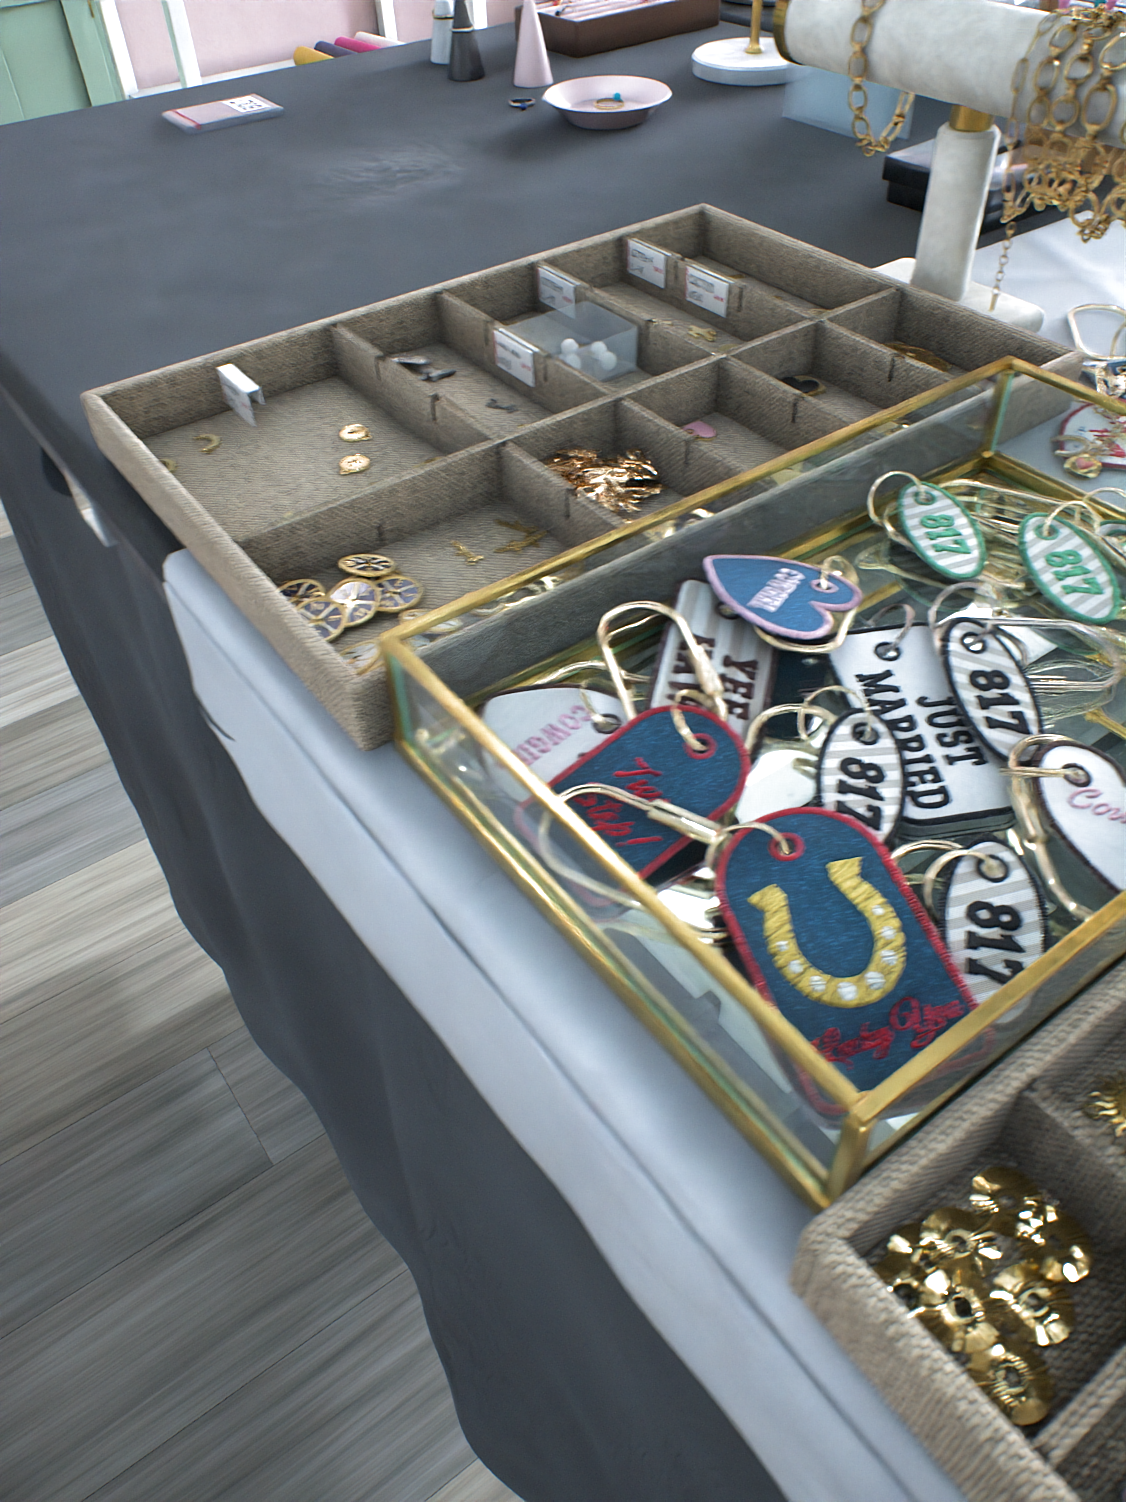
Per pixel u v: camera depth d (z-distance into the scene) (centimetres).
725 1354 26.7
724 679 35.0
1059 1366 21.6
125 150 82.0
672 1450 43.0
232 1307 109.3
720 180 72.9
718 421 48.9
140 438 49.4
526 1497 92.1
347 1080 83.8
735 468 41.6
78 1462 100.2
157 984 136.8
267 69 328.1
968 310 50.2
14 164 80.4
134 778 115.2
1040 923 27.6
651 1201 26.2
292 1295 110.0
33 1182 119.2
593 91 85.6
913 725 33.4
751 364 49.1
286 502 45.2
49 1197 117.9
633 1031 27.8
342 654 37.7
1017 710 33.3
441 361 54.0
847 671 35.0
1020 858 28.7
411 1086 53.6
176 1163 120.2
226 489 46.1
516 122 83.7
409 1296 109.5
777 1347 23.6
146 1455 100.5
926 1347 19.6
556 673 35.9
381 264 64.5
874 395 49.2
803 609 35.7
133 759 111.4
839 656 35.4
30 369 56.1
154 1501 97.9
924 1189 23.1
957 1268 22.7
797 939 27.8
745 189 71.5
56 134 85.5
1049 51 44.4
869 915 27.7
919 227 65.8
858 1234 21.7
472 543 42.7
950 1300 22.3
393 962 38.7
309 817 40.7
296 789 39.6
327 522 40.5
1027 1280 22.7
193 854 98.5
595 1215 31.1
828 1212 21.4
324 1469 99.2
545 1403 68.0
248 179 76.3
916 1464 21.2
